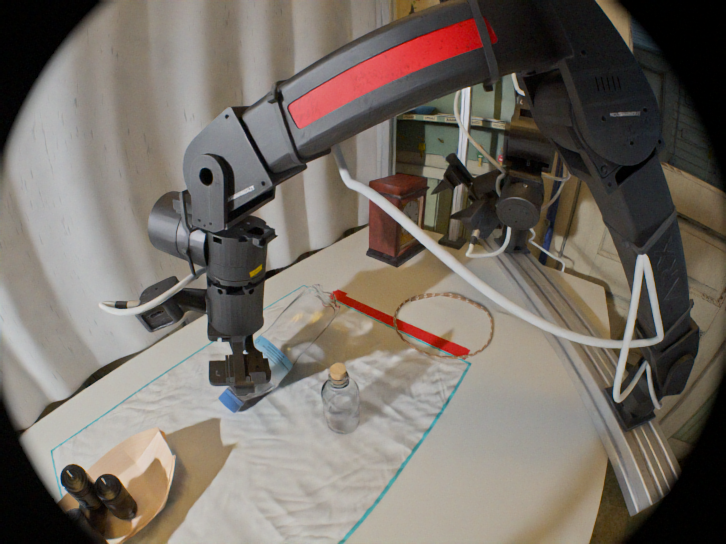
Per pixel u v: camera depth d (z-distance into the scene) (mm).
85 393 293
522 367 366
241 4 322
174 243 216
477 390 341
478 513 204
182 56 299
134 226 340
